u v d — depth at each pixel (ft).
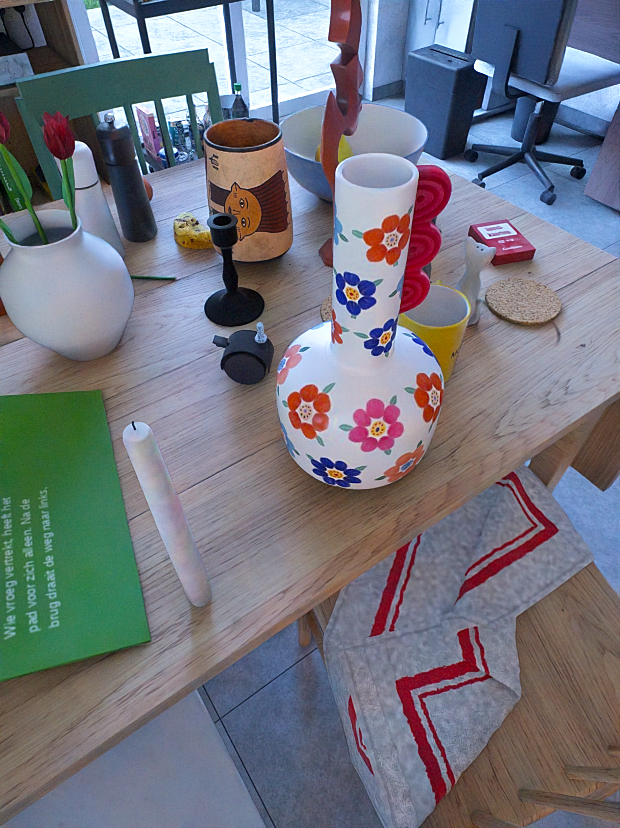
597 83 6.936
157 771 2.141
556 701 2.283
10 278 1.957
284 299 2.526
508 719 2.241
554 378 2.165
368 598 2.564
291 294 2.550
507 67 6.889
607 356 2.243
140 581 1.632
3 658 1.383
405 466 1.703
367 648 2.403
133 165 2.607
